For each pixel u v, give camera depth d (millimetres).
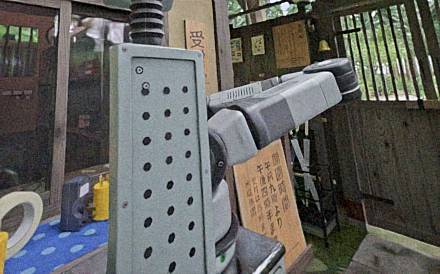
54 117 687
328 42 2196
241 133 381
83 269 337
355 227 1926
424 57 1742
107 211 605
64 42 736
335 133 2091
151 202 226
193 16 1132
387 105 1865
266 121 410
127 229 204
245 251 350
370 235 1835
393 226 1786
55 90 703
